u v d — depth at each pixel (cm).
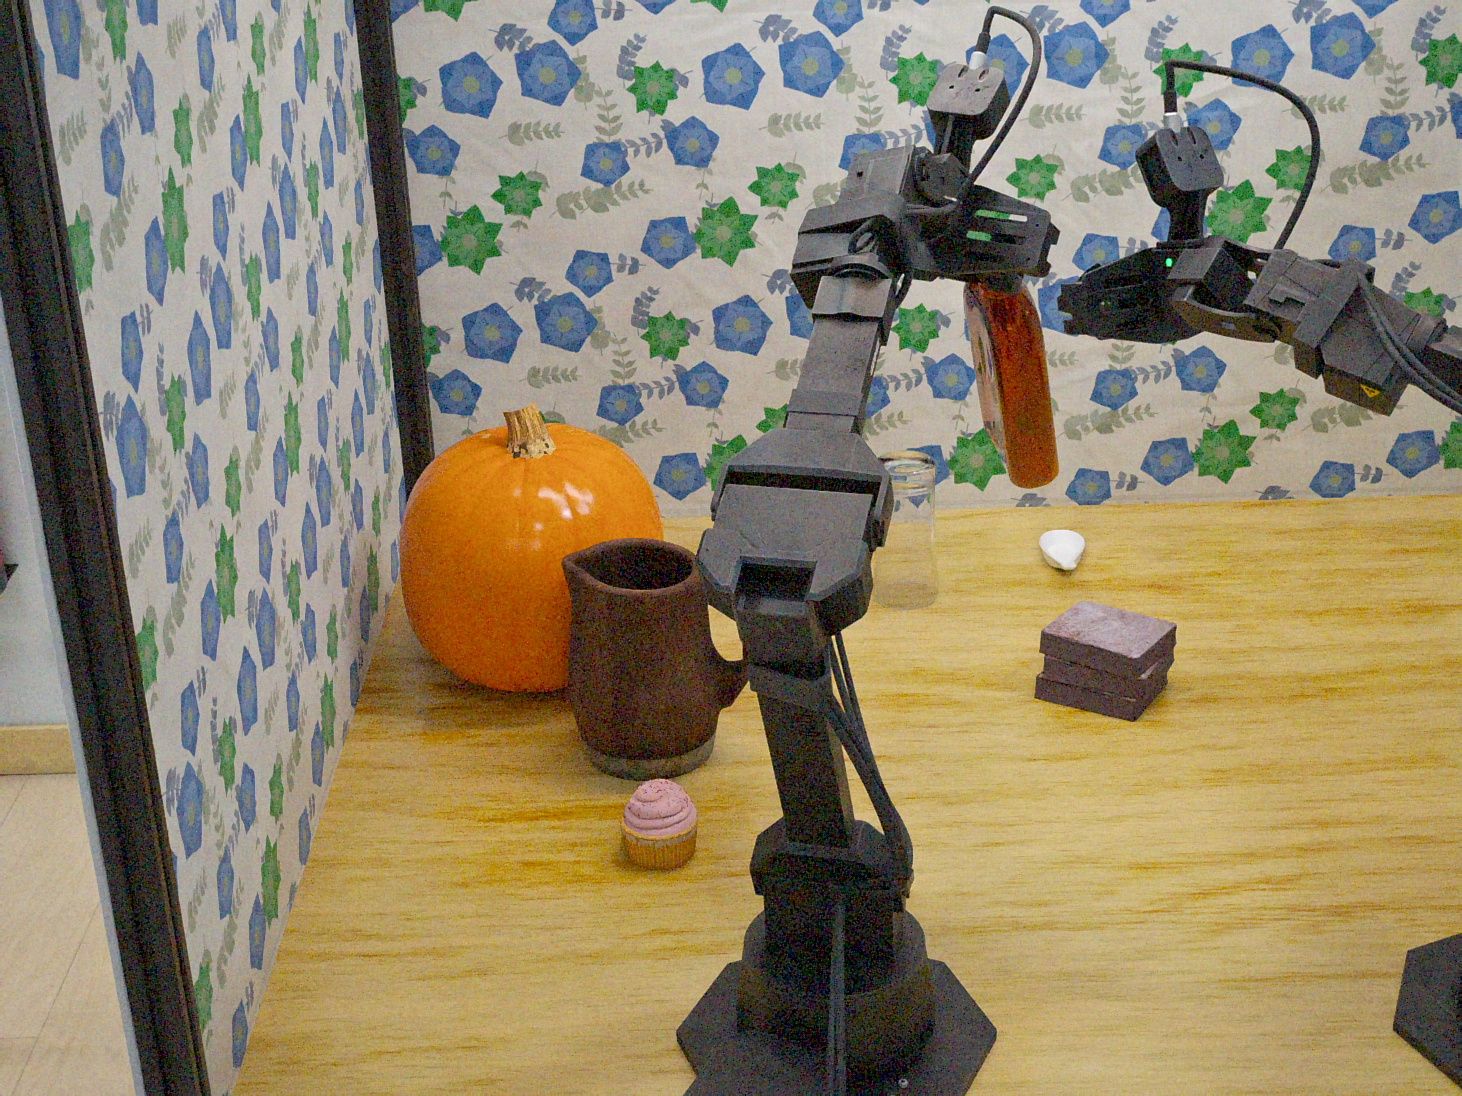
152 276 140.5
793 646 130.4
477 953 168.0
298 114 185.5
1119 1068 153.3
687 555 188.7
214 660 152.9
